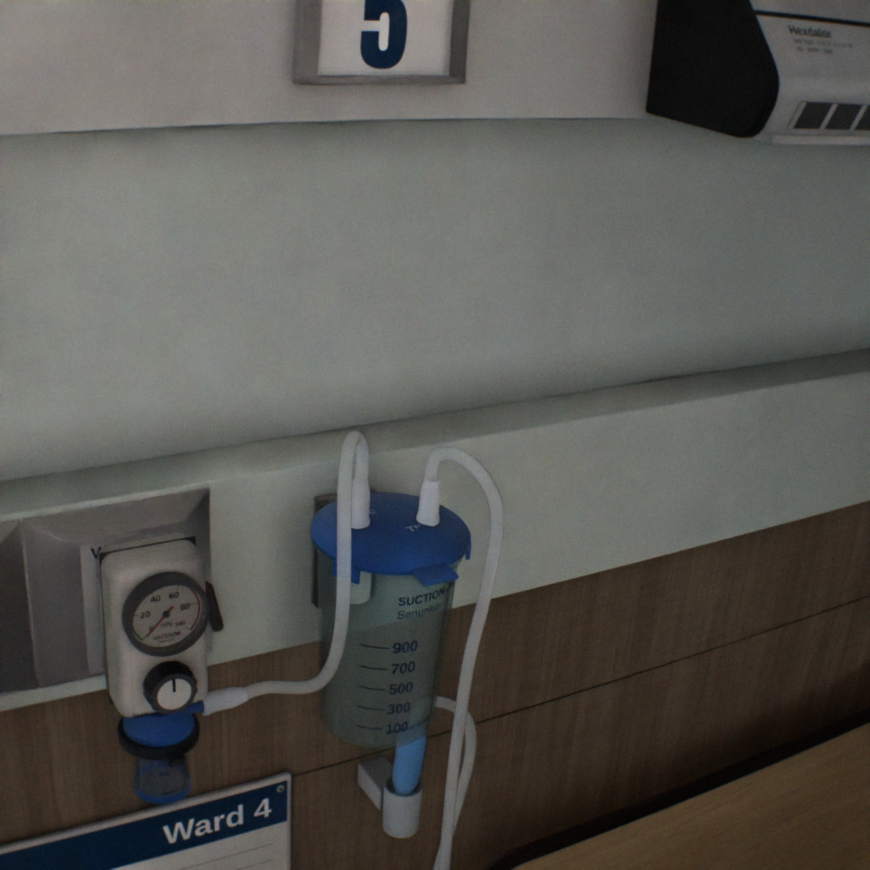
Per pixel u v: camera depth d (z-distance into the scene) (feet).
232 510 2.919
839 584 4.597
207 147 2.732
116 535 2.716
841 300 4.048
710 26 2.821
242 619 3.055
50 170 2.567
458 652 3.671
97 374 2.806
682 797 4.094
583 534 3.560
